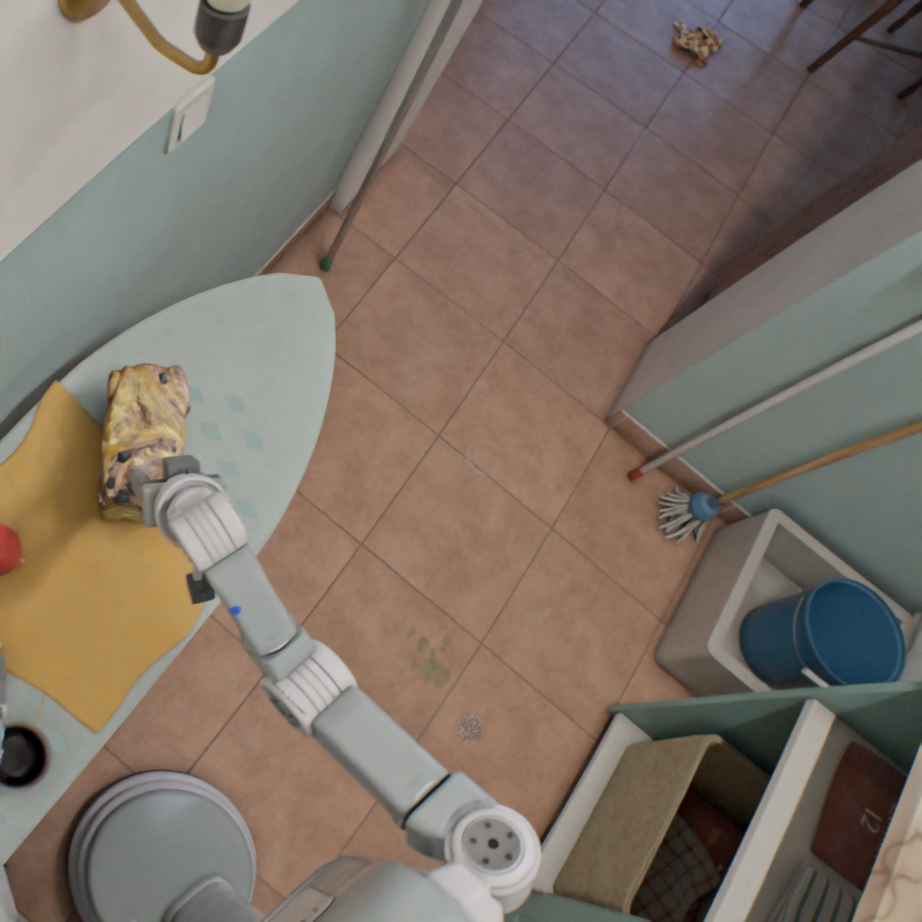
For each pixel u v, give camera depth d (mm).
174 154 1060
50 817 1802
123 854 1620
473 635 1994
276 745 1882
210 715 1896
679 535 2120
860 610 1829
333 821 1834
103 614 1074
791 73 2770
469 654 1978
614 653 2001
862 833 1277
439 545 2064
